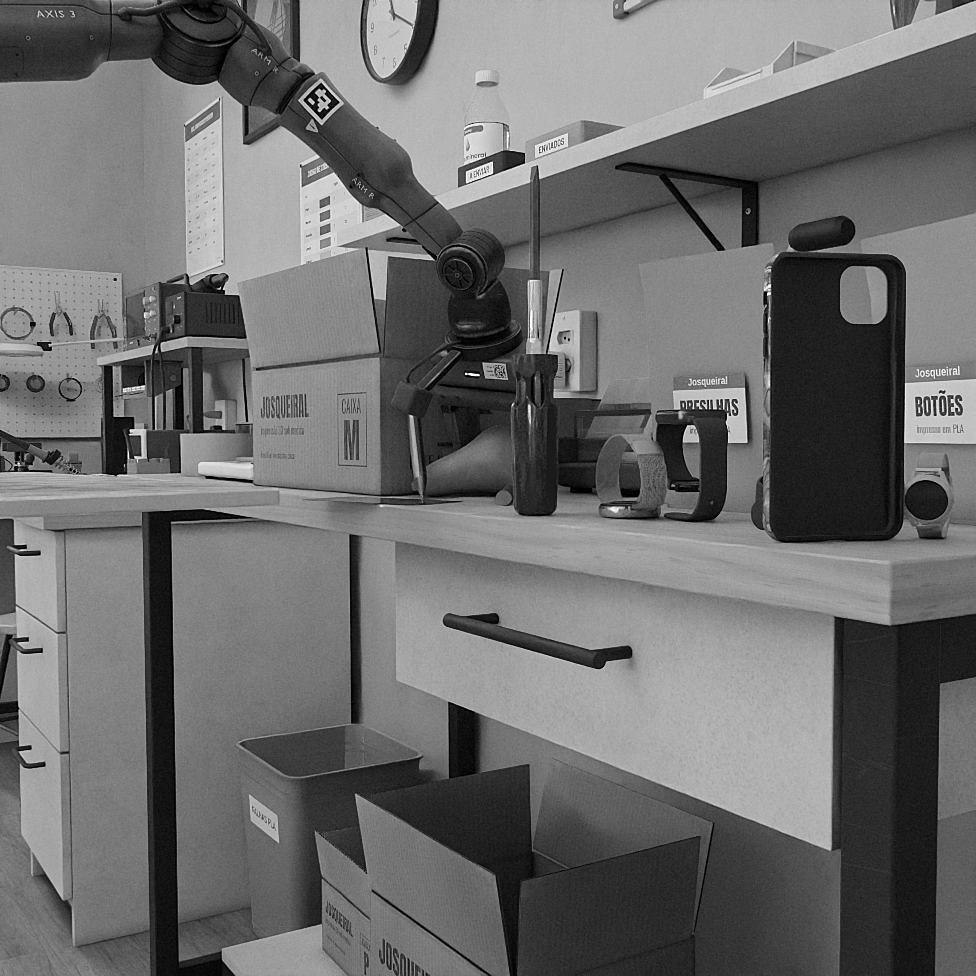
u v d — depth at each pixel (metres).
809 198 1.343
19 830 2.746
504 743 1.946
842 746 0.596
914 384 0.755
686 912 1.337
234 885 2.275
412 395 0.985
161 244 3.546
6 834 2.719
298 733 2.247
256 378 1.319
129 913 2.168
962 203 1.172
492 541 0.823
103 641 2.122
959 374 0.719
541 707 0.830
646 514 0.796
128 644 2.146
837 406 0.631
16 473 1.137
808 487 0.630
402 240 1.805
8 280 3.466
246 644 2.268
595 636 0.772
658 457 0.778
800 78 1.036
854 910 0.591
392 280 1.081
